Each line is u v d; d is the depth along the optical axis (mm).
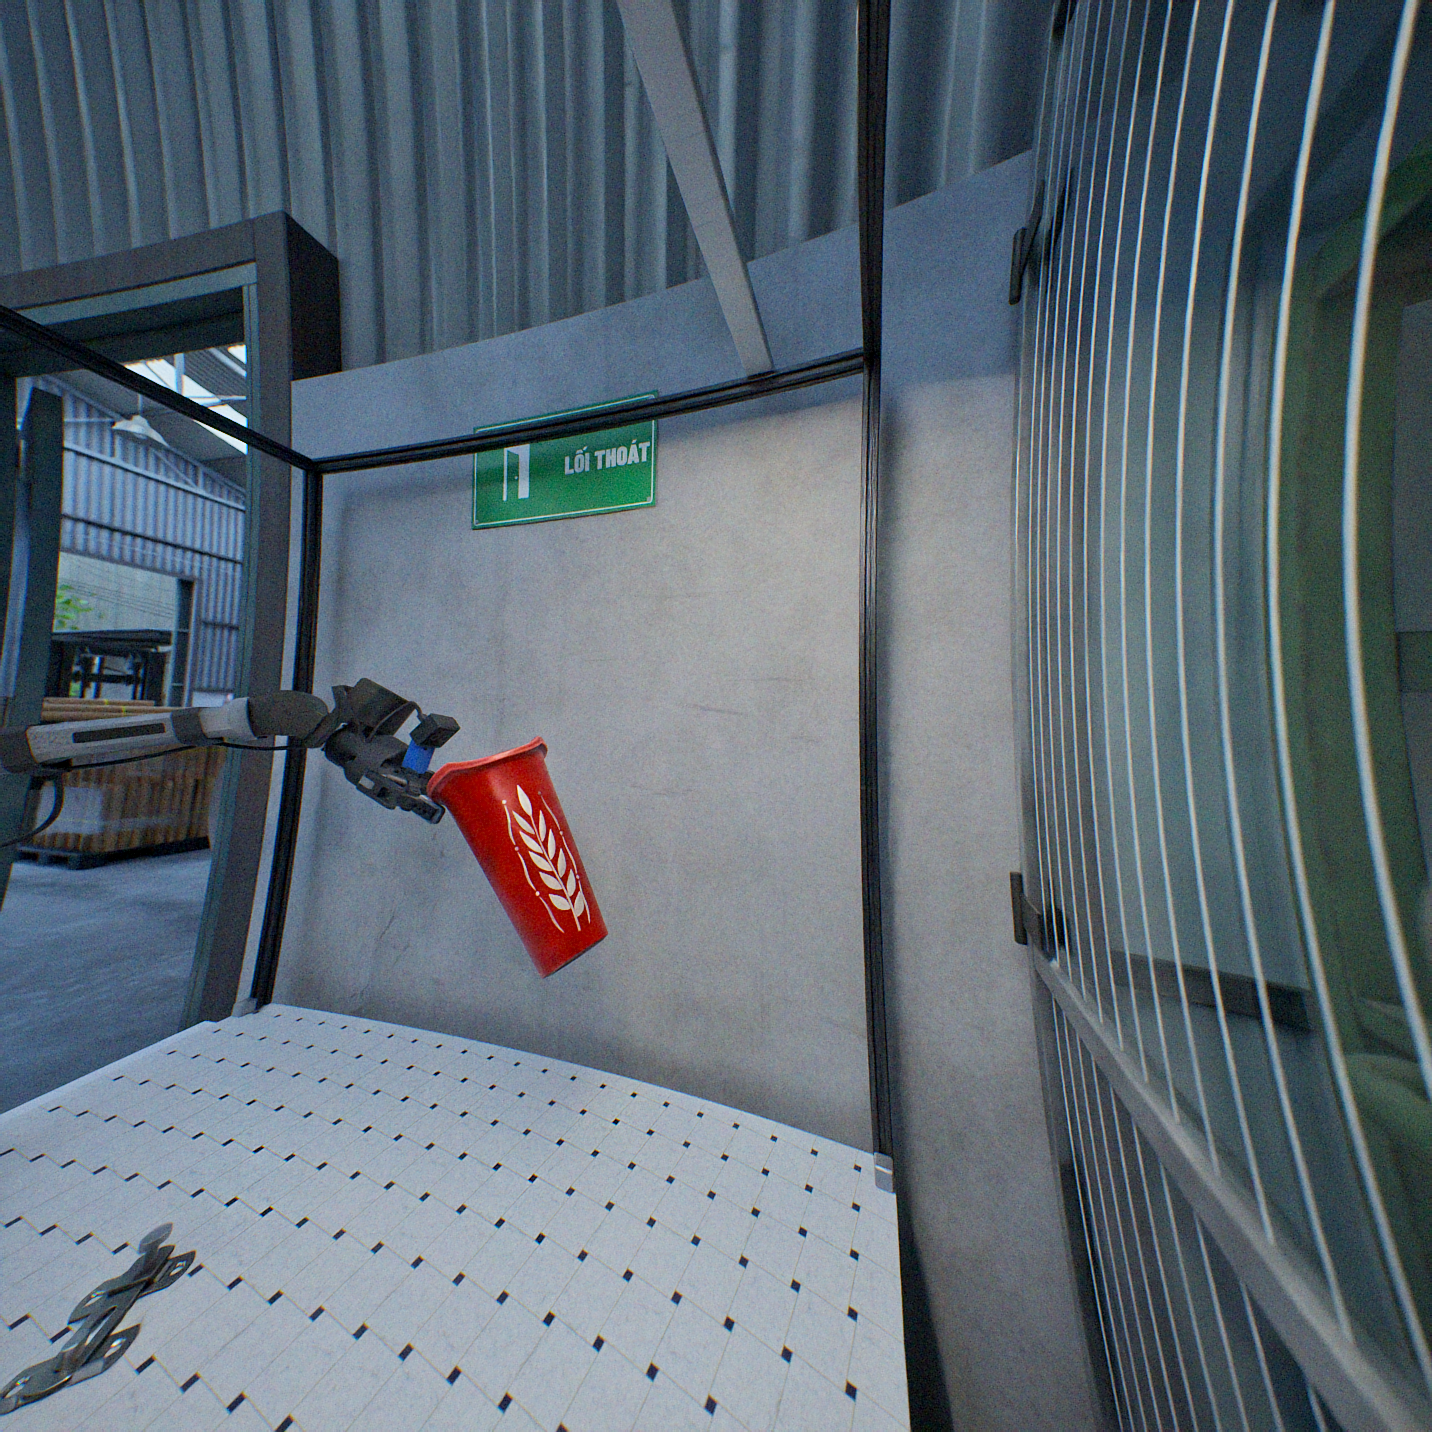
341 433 1071
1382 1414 213
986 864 630
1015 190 685
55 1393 469
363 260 1205
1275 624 220
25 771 634
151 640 12762
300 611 983
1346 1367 223
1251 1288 265
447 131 1133
